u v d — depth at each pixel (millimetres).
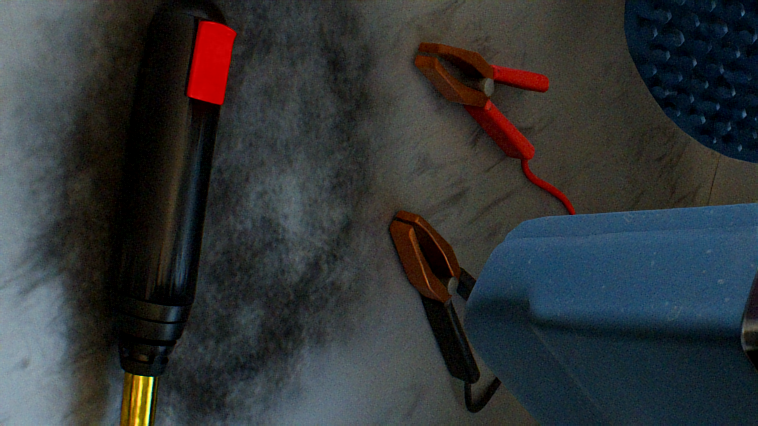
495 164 449
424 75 393
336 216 353
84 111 248
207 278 297
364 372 375
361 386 374
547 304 87
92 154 252
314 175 340
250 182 312
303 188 335
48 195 239
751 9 122
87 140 250
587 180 533
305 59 330
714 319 73
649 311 78
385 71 371
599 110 537
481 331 100
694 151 669
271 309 325
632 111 575
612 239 87
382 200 377
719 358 74
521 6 455
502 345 100
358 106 358
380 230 377
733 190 696
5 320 227
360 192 364
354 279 365
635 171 587
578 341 85
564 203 507
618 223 90
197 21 253
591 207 540
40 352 239
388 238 382
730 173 703
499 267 96
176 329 256
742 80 131
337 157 350
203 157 258
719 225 81
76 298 250
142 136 250
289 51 322
